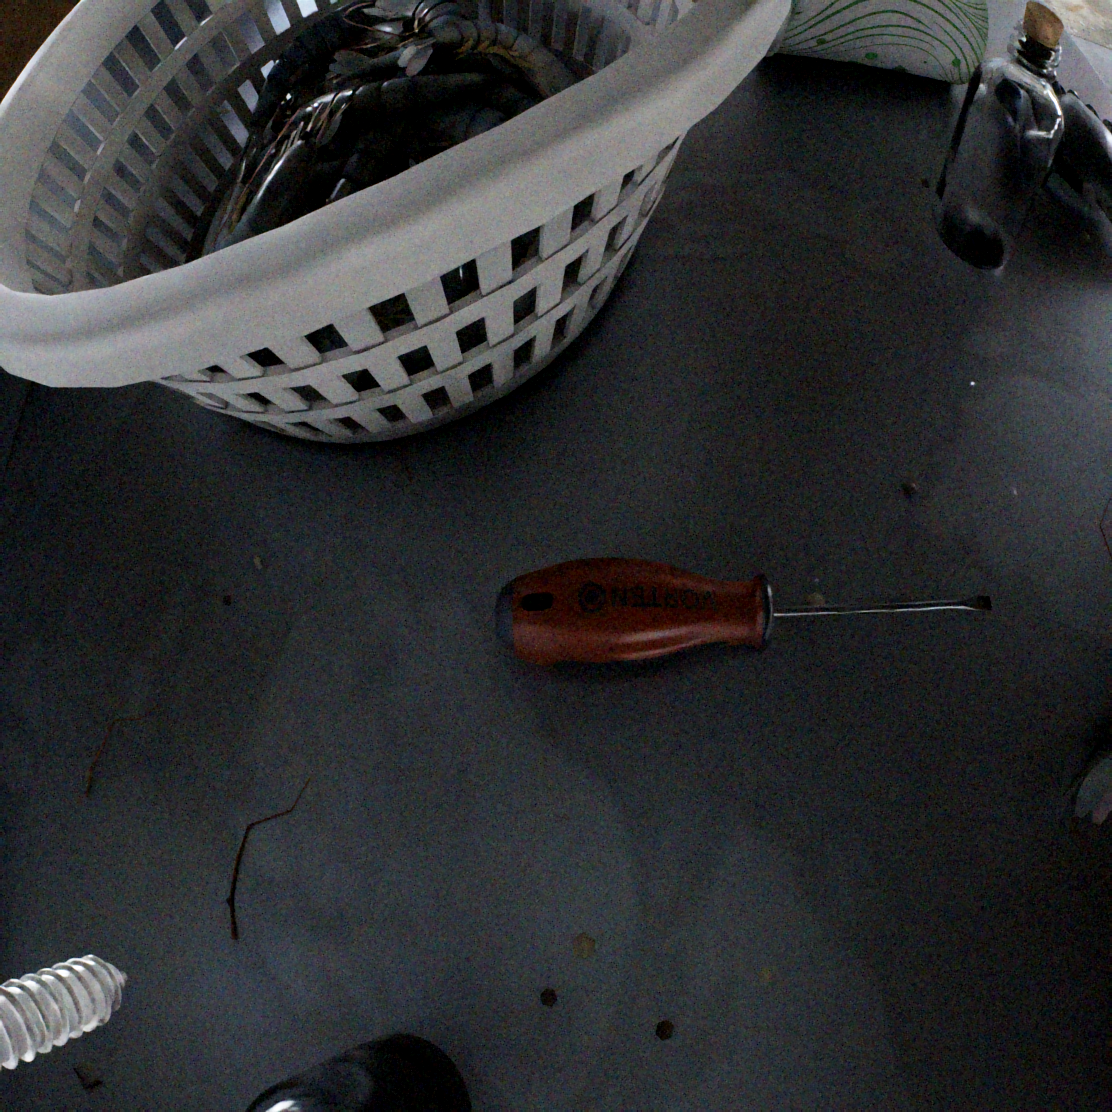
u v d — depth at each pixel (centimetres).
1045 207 24.0
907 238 24.0
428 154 23.1
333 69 22.9
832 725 18.5
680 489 21.5
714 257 24.5
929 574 19.5
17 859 19.9
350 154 22.1
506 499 22.1
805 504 20.8
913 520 20.2
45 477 25.7
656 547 21.0
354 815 19.3
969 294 22.8
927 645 18.8
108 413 26.2
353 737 20.1
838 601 19.7
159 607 22.5
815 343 22.7
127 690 21.6
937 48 24.2
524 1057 16.5
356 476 23.2
